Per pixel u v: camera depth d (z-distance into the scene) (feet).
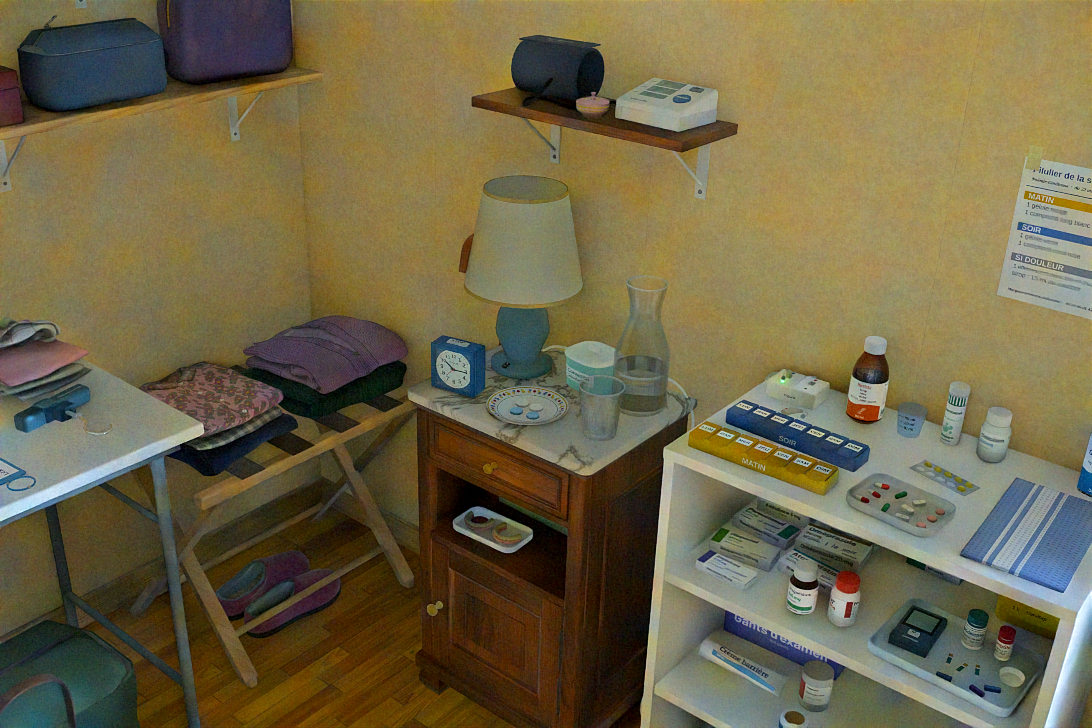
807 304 6.164
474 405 6.575
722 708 5.987
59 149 7.013
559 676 6.748
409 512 9.095
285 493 9.459
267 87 7.371
